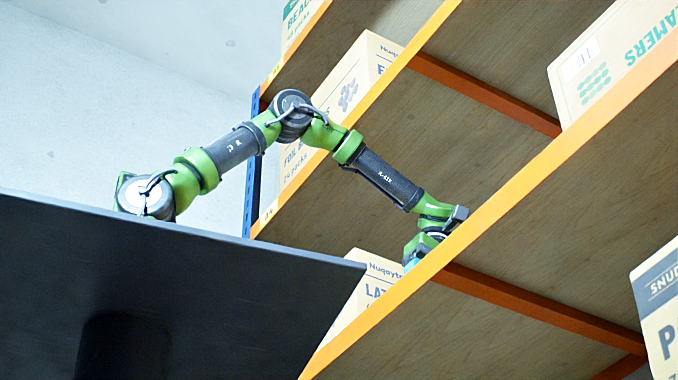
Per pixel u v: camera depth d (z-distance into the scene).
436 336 1.348
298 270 1.083
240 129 1.458
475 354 1.388
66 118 2.826
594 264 1.214
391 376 1.438
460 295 1.267
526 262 1.209
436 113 1.606
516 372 1.433
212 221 2.900
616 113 0.955
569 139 1.016
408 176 1.732
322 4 1.965
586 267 1.219
